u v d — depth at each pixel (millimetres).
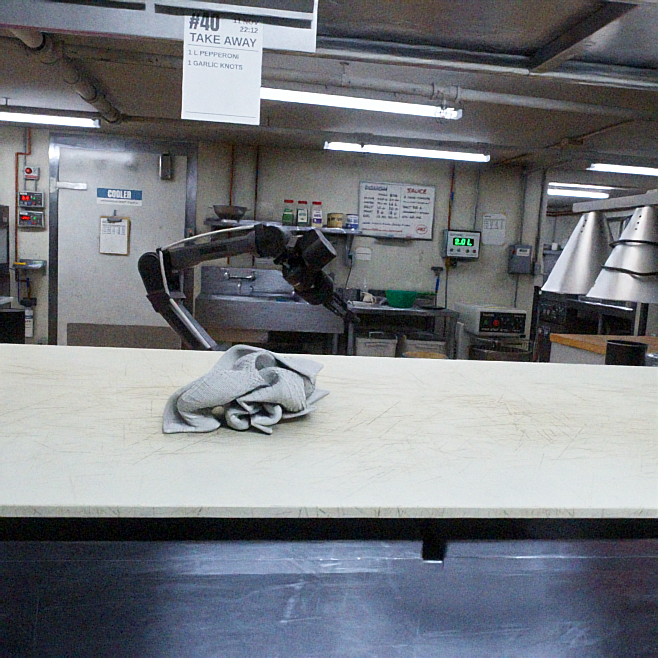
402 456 667
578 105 3017
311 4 606
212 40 605
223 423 716
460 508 576
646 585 654
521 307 5654
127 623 589
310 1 604
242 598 600
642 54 922
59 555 571
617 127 3671
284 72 2737
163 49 2755
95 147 5038
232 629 603
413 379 916
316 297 1382
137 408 739
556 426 781
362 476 617
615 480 649
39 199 4984
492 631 638
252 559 595
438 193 5434
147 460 617
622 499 610
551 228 9403
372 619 620
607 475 659
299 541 597
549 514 589
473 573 627
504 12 796
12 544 563
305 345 5450
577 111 3031
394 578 617
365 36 914
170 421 698
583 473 659
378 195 5359
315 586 608
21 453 612
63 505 531
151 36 598
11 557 566
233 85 612
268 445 669
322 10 825
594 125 3754
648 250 1384
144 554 580
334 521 634
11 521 593
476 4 777
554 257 7821
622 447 732
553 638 647
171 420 700
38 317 5146
